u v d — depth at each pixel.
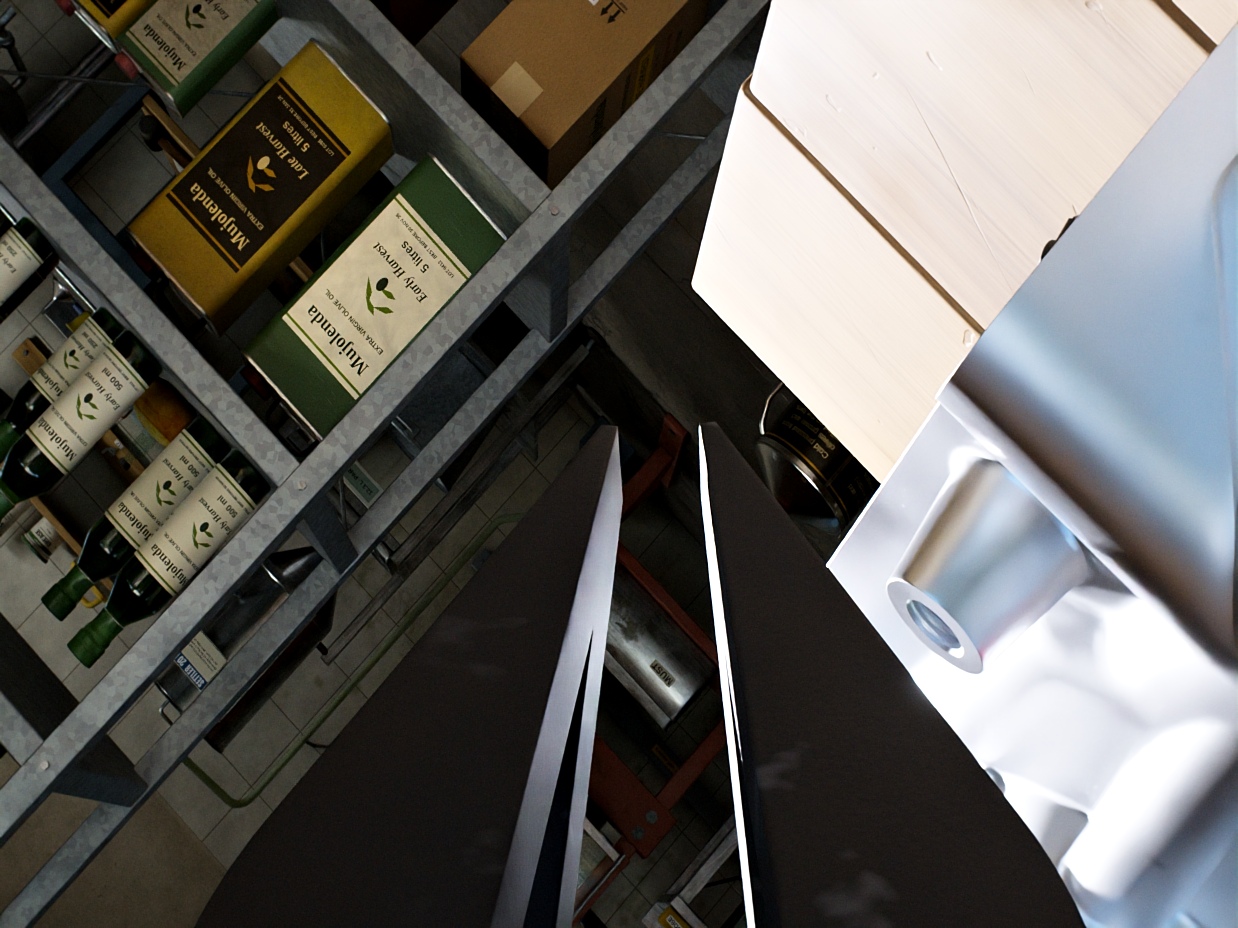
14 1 5.733
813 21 0.481
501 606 0.143
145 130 4.962
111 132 4.948
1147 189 0.190
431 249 2.211
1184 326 0.187
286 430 4.553
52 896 2.302
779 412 3.863
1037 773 0.260
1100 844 0.236
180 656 4.723
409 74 2.082
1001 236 0.483
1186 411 0.185
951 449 0.223
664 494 5.387
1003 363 0.189
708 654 4.551
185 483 2.197
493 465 5.076
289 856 0.121
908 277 0.550
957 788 0.123
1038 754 0.254
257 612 4.749
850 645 0.136
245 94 2.553
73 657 5.351
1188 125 0.191
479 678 0.136
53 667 5.343
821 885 0.117
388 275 2.200
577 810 0.154
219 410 1.999
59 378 2.215
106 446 5.456
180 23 2.282
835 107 0.507
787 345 0.687
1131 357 0.186
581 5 2.229
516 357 2.459
